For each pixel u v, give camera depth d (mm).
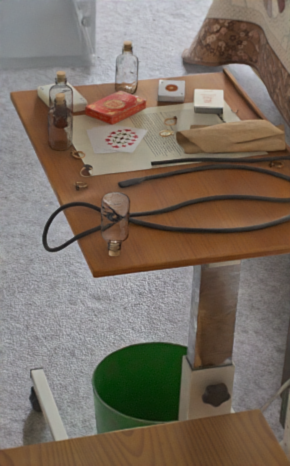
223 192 2090
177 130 2260
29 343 2928
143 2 4596
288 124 3659
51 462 1873
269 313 3053
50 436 2669
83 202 2026
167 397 2583
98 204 2047
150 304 3069
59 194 2069
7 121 3815
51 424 2577
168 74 4114
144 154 2185
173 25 4436
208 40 3929
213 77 2443
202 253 1939
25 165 3601
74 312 3032
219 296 2019
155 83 2414
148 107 2331
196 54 3995
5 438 2660
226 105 2346
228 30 3906
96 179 2112
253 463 1885
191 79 2433
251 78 4108
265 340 2965
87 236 1968
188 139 2227
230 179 2125
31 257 3219
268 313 3053
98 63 4165
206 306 2024
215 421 1960
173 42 4319
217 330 2058
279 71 3699
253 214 2036
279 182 2122
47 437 2667
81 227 1989
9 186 3503
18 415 2721
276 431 2704
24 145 3697
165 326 2998
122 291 3109
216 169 2152
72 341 2939
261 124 2248
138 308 3054
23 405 2748
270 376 2856
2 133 3752
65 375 2837
